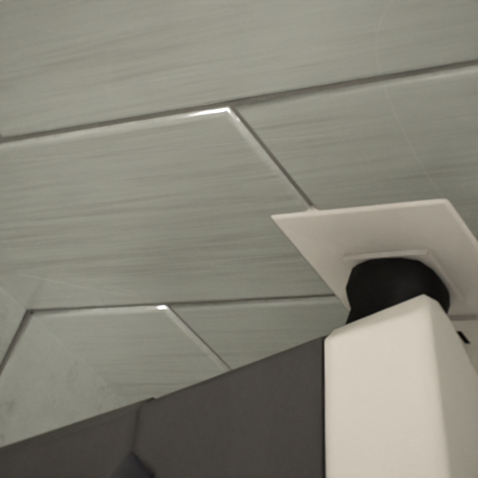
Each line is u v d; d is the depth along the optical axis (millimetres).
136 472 60
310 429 55
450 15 349
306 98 398
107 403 620
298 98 400
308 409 56
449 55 362
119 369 604
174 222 482
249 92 404
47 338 593
